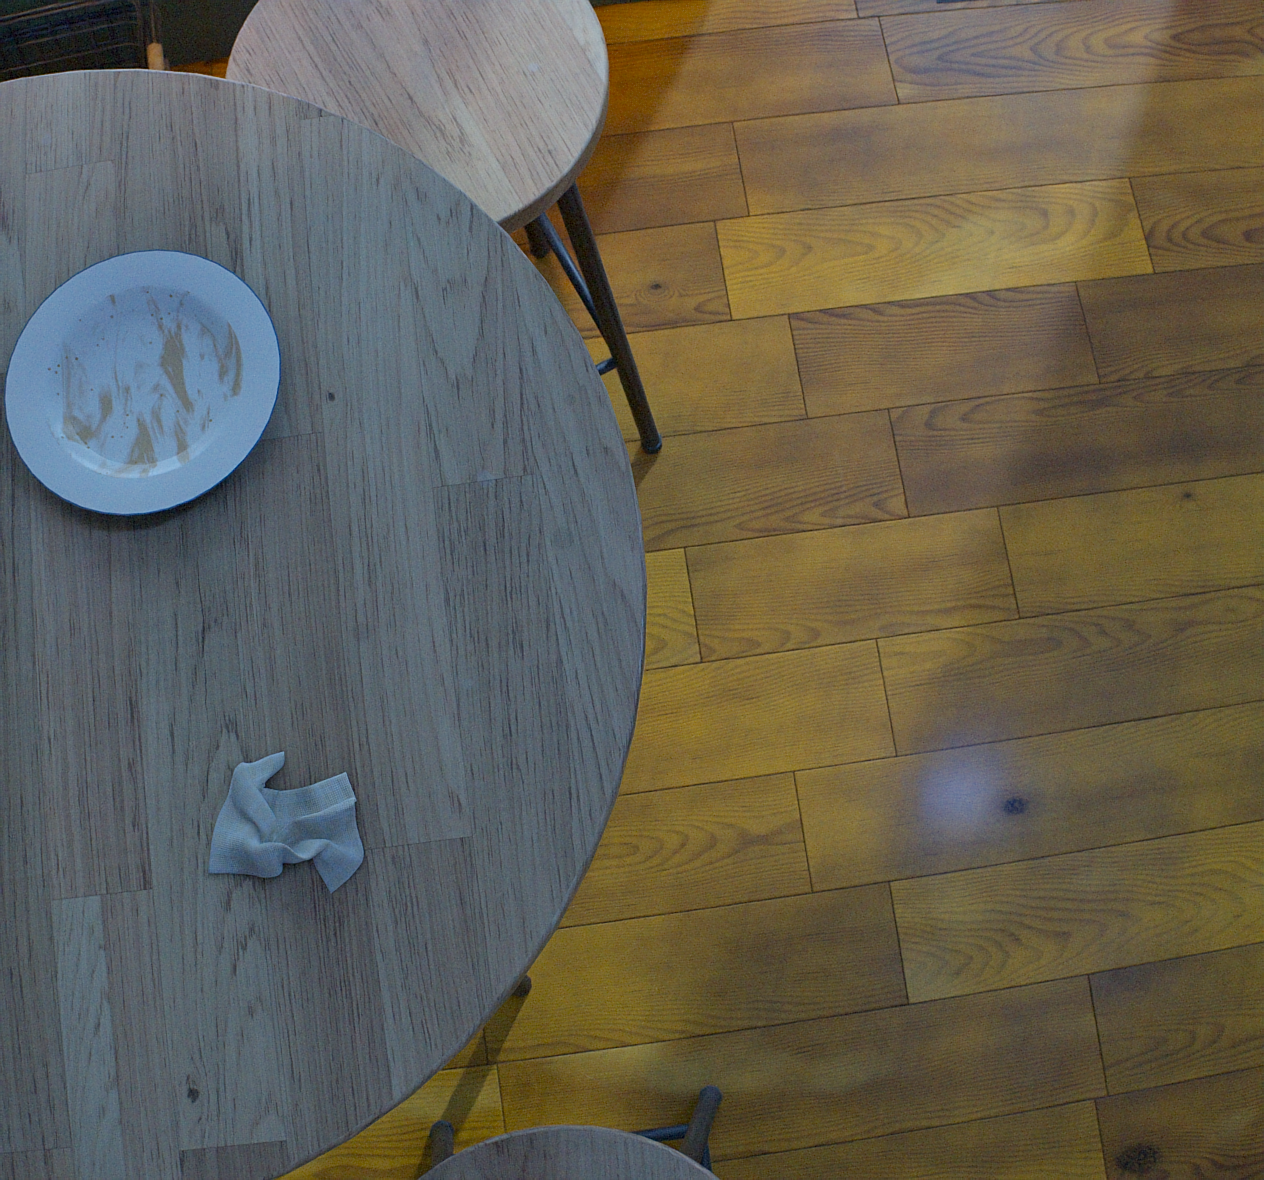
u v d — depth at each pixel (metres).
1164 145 2.176
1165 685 1.980
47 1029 0.907
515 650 0.965
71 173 1.049
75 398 1.002
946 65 2.207
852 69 2.204
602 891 1.918
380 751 0.949
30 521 0.986
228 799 0.940
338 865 0.925
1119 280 2.121
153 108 1.062
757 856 1.928
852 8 2.231
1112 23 2.227
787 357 2.092
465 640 0.966
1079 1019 1.876
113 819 0.939
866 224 2.141
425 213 1.039
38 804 0.941
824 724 1.969
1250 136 2.181
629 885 1.920
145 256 1.013
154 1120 0.894
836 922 1.907
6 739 0.951
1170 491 2.045
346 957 0.918
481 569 0.978
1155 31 2.225
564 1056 1.868
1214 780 1.949
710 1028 1.876
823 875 1.922
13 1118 0.893
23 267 1.032
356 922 0.924
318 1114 0.895
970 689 1.979
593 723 0.953
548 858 0.933
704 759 1.958
